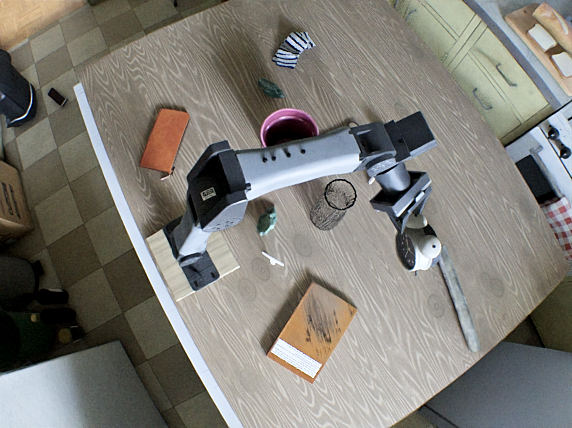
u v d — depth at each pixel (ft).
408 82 3.189
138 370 4.566
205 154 1.378
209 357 2.536
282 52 3.157
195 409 4.477
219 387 2.485
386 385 2.531
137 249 2.716
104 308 4.749
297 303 2.662
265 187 1.394
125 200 2.808
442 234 2.839
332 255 2.761
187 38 3.213
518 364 3.304
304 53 3.211
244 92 3.077
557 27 2.633
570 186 2.969
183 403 4.489
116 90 3.046
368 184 2.914
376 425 2.450
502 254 2.819
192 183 1.518
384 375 2.550
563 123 2.721
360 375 2.545
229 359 2.540
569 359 2.639
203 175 1.499
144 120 2.977
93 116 2.973
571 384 2.449
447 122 3.104
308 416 2.456
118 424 3.236
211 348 2.553
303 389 2.507
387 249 2.789
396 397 2.509
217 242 2.700
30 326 3.990
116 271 4.887
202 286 2.584
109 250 4.954
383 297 2.696
